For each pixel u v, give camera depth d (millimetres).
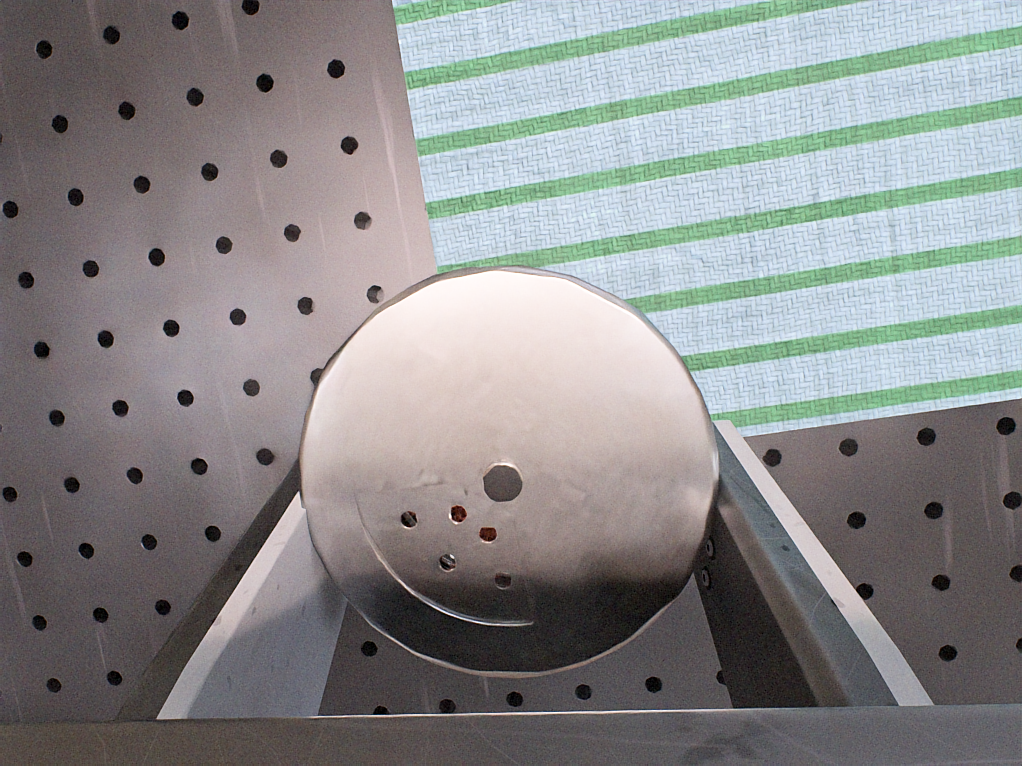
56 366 203
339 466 83
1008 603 188
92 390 203
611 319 79
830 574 64
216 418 201
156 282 198
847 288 182
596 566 82
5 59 194
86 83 193
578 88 181
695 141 181
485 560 83
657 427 79
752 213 181
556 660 83
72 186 197
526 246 187
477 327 80
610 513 81
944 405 183
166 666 59
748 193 181
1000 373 181
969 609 189
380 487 83
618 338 79
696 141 181
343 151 191
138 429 203
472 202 187
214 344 198
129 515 206
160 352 200
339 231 192
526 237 187
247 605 67
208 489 203
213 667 59
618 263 186
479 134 185
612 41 180
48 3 191
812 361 184
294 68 188
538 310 79
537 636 83
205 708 57
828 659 54
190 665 59
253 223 194
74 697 214
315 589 86
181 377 200
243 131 191
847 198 179
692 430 79
